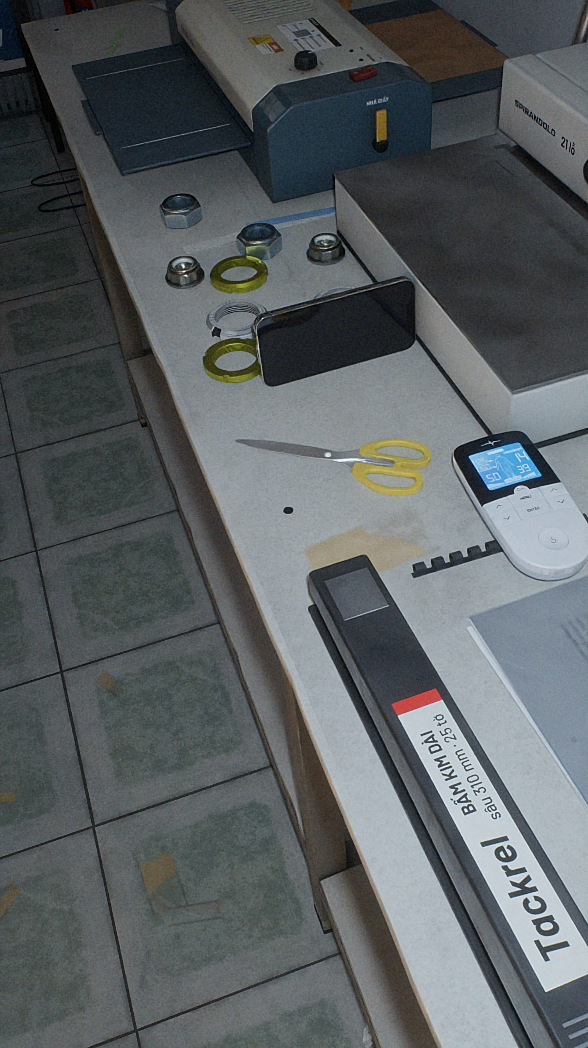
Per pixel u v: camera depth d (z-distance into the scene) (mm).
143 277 1001
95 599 1757
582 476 754
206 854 1407
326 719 621
